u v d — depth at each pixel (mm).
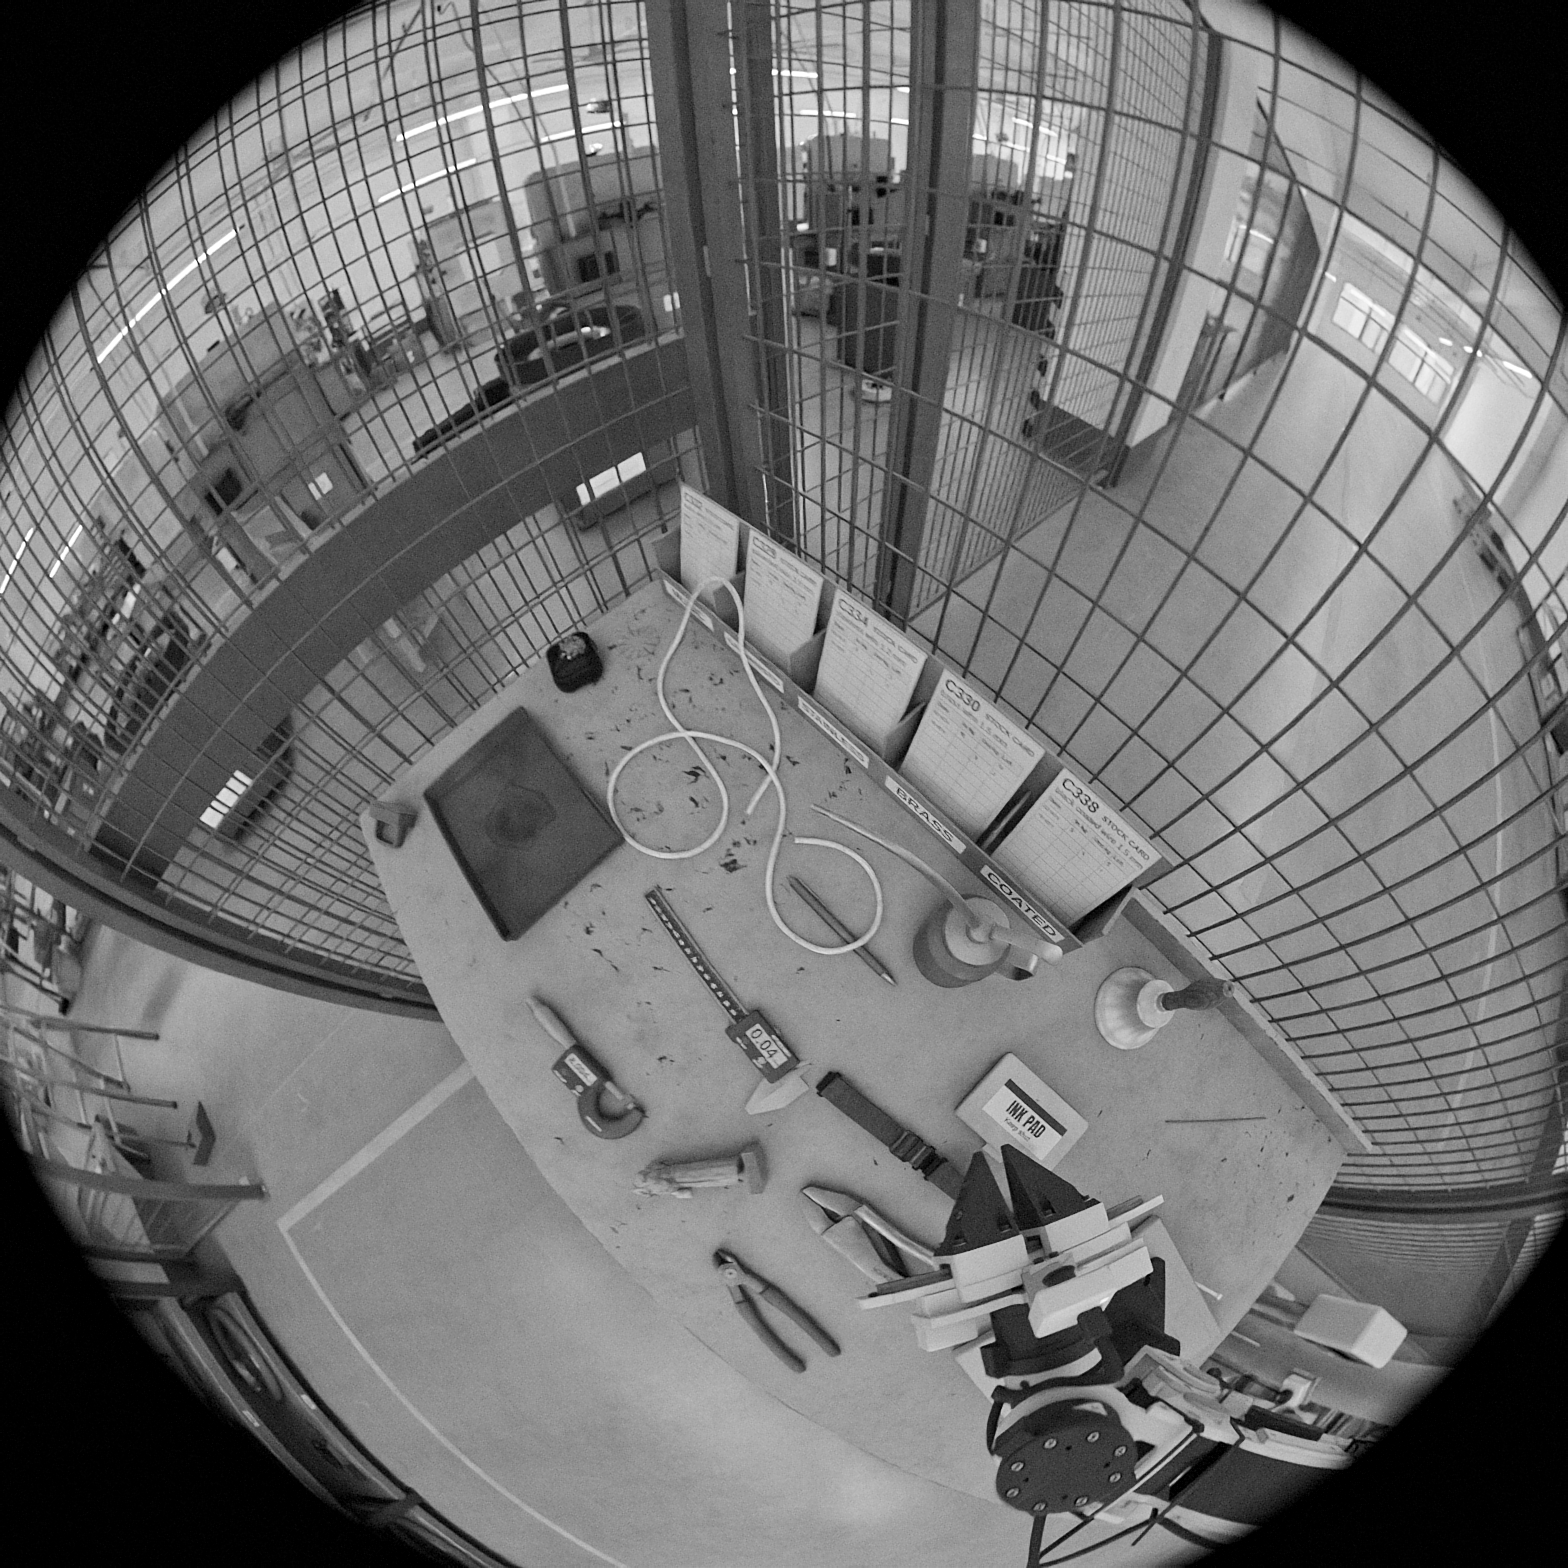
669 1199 372
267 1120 968
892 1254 340
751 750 570
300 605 429
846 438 2447
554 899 491
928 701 491
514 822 540
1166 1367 166
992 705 422
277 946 637
